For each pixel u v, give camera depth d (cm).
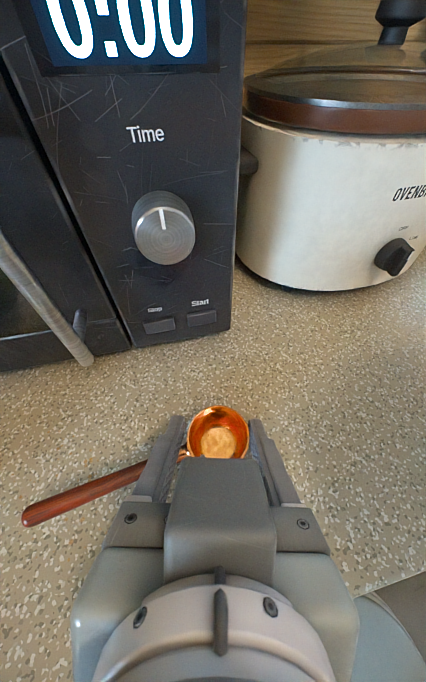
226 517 7.1
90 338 24.1
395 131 19.7
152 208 14.5
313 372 26.9
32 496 19.8
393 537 18.3
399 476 20.8
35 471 20.9
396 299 34.1
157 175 15.0
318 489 20.2
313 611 6.8
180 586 6.5
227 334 30.1
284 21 36.5
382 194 23.0
